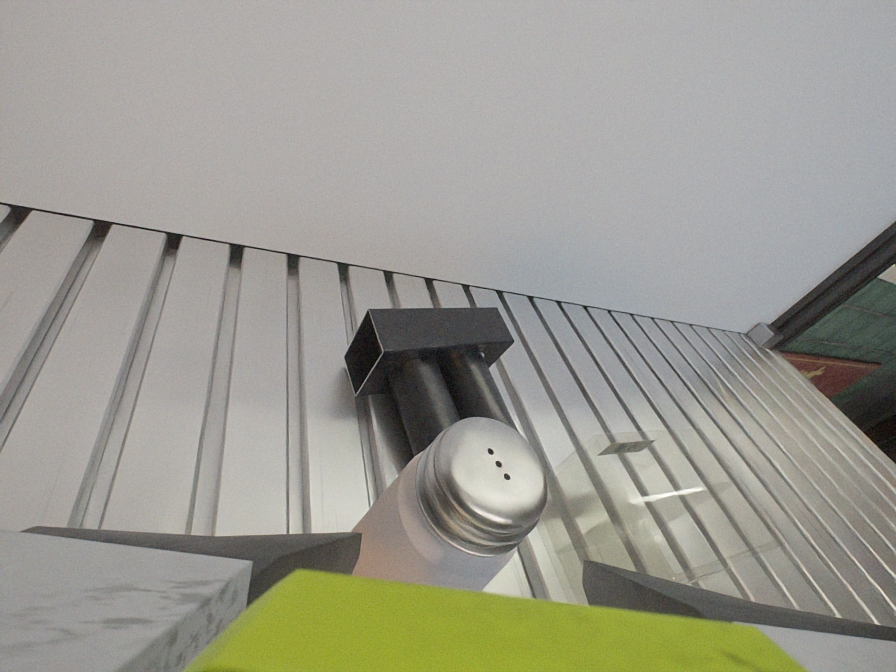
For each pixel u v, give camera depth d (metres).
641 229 0.408
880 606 0.314
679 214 0.407
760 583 0.281
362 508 0.208
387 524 0.134
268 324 0.267
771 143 0.372
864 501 0.416
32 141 0.232
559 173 0.337
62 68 0.213
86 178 0.251
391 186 0.307
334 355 0.271
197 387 0.218
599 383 0.373
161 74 0.225
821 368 1.069
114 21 0.206
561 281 0.433
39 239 0.242
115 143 0.242
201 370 0.225
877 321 0.973
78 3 0.198
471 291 0.397
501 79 0.273
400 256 0.355
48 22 0.200
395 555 0.130
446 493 0.112
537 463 0.128
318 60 0.239
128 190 0.262
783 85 0.332
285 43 0.230
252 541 0.070
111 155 0.246
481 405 0.245
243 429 0.212
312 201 0.299
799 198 0.436
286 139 0.265
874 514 0.406
